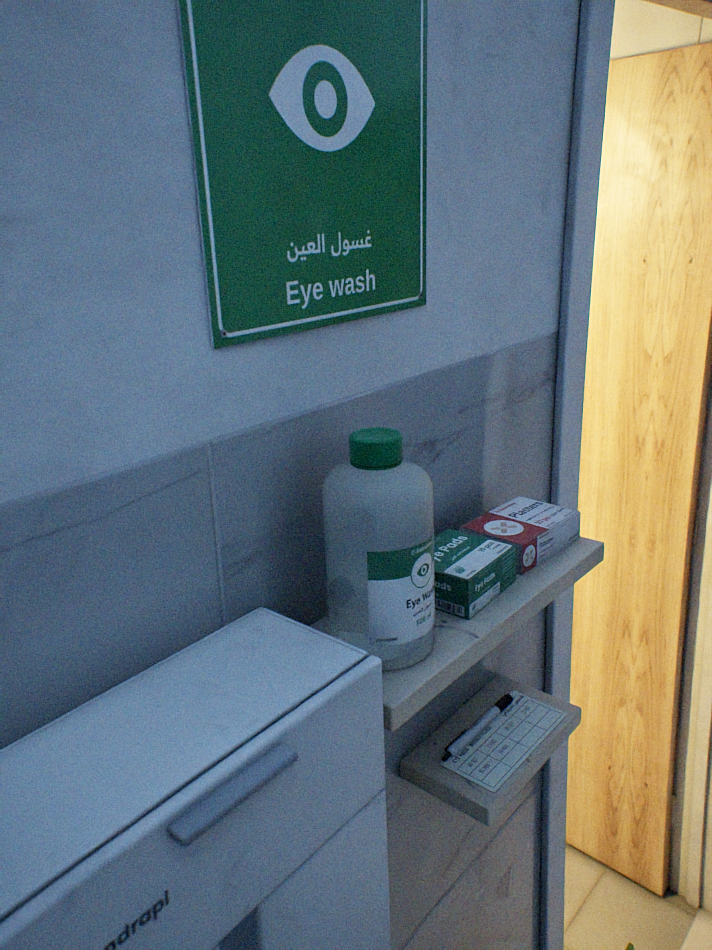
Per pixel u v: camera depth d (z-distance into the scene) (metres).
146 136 0.465
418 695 0.570
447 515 0.789
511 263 0.795
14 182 0.413
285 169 0.545
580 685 2.215
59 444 0.456
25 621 0.460
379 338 0.658
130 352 0.480
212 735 0.463
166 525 0.524
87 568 0.484
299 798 0.488
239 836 0.452
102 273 0.458
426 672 0.584
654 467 1.914
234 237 0.522
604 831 2.292
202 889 0.437
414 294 0.680
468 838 0.942
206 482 0.543
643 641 2.053
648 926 2.153
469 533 0.730
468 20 0.673
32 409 0.440
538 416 0.899
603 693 2.173
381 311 0.650
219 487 0.553
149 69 0.460
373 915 0.576
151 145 0.468
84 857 0.389
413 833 0.843
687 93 1.676
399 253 0.655
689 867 2.183
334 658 0.533
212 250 0.510
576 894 2.239
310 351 0.598
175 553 0.534
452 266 0.719
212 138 0.496
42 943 0.365
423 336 0.705
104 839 0.396
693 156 1.695
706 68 1.645
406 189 0.647
